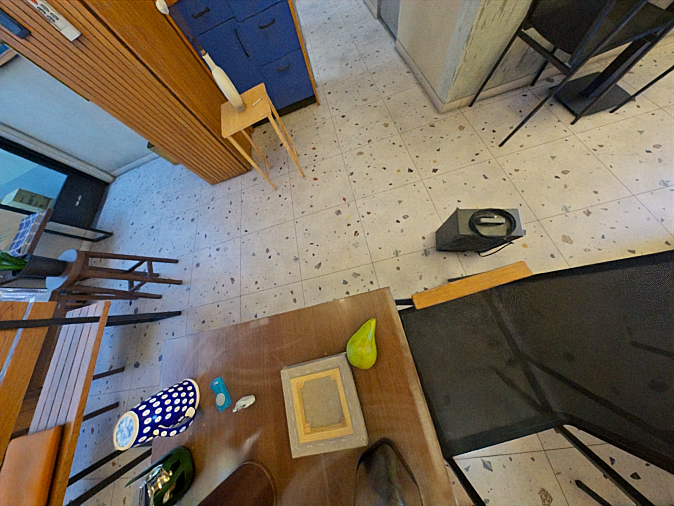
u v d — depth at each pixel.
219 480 0.291
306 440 0.266
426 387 0.497
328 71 1.864
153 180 1.994
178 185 1.842
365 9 2.117
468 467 0.726
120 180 2.186
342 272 1.127
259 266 1.284
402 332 0.300
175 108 1.056
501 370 0.489
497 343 0.513
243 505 0.221
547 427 0.429
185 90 1.060
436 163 1.216
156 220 1.744
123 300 1.505
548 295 0.412
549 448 0.689
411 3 1.313
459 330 0.536
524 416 0.444
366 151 1.391
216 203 1.608
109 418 1.181
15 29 0.672
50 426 0.761
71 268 0.900
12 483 0.663
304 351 0.327
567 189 0.974
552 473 0.666
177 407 0.305
